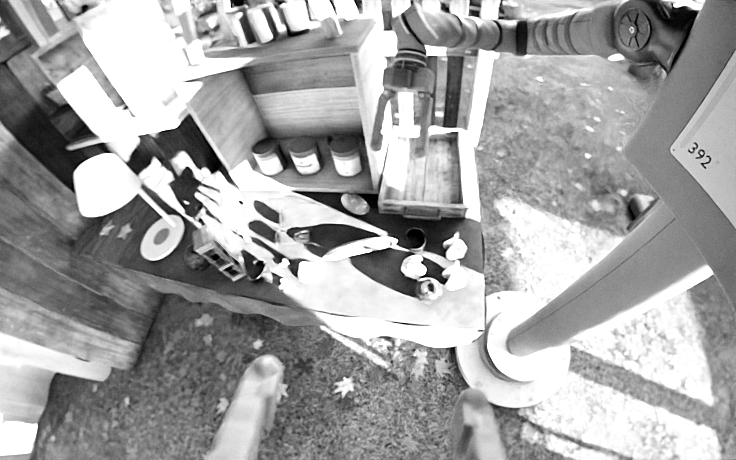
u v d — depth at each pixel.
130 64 0.568
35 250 0.708
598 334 1.063
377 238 0.679
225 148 0.772
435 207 0.704
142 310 1.285
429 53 0.902
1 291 0.559
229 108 0.759
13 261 0.614
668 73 0.221
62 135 0.777
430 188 0.787
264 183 0.875
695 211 0.229
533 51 0.508
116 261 0.783
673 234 0.286
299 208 0.812
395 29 0.435
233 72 0.741
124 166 0.591
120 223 0.898
